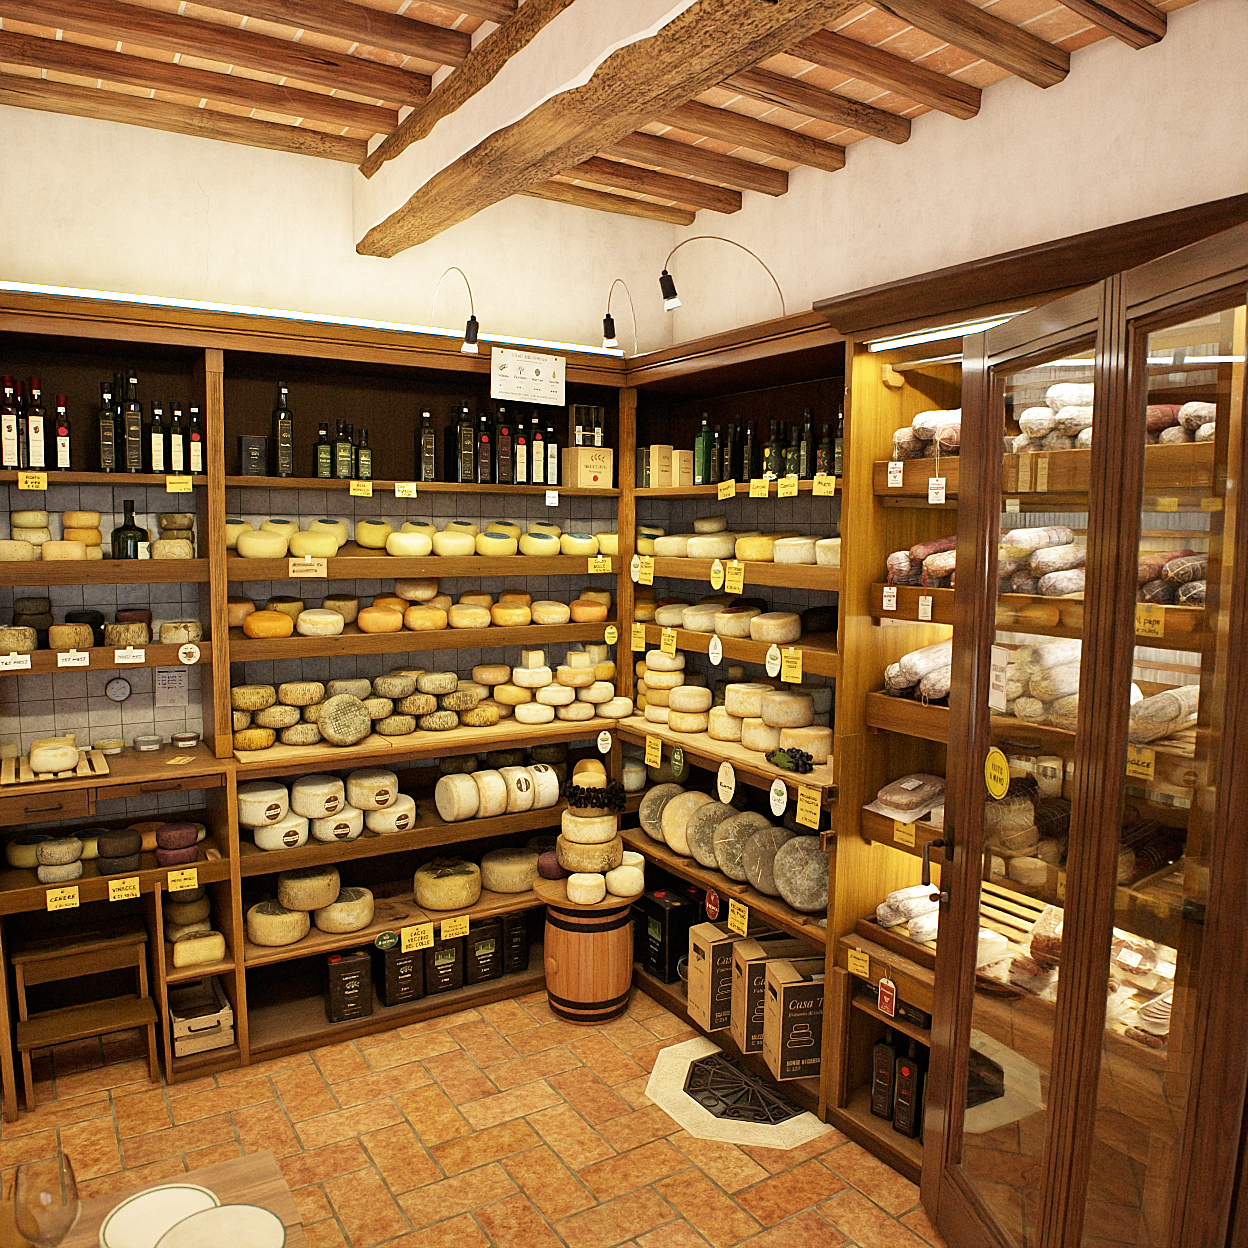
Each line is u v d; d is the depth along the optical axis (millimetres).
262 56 2622
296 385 3483
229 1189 1457
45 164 3002
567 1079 3125
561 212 4001
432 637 3516
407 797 3506
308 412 3514
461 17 2542
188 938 3091
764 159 3541
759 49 1972
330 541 3319
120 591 3231
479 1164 2684
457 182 2828
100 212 3102
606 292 4149
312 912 3512
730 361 3258
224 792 3094
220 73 2842
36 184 2994
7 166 2945
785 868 3045
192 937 3100
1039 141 2763
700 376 3541
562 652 4173
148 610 3201
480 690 3789
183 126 3081
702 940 3297
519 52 2422
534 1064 3213
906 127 3148
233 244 3334
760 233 3820
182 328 2941
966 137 2977
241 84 2876
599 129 2416
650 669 3769
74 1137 2730
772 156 3514
